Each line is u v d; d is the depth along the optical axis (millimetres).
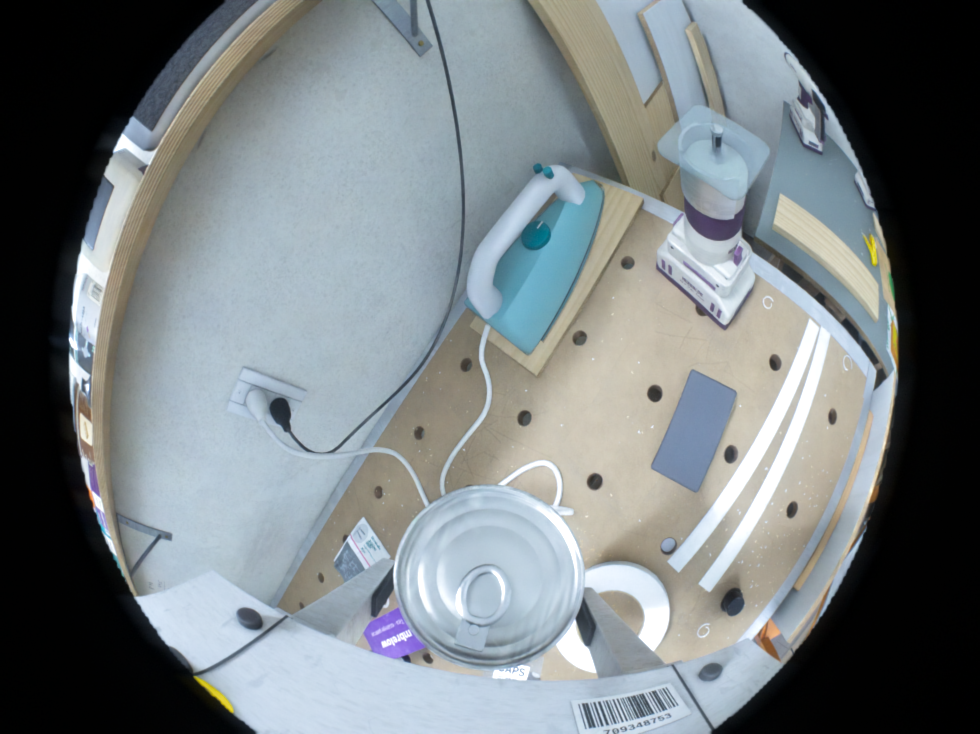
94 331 107
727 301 341
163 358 277
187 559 389
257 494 477
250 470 448
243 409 394
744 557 279
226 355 349
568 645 328
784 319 331
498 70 402
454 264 553
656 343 419
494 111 441
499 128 465
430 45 318
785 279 340
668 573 324
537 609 110
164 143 96
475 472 487
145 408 271
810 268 402
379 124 348
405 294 516
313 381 470
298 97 263
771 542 265
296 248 360
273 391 421
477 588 116
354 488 584
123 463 246
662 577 326
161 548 330
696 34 476
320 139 310
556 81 476
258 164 275
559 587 116
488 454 486
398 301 513
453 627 104
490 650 98
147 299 234
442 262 534
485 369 495
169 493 333
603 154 668
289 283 375
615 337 448
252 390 391
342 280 428
